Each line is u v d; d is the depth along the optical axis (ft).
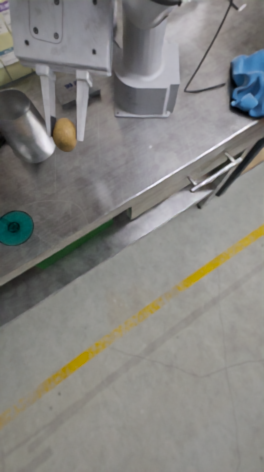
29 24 1.158
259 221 4.663
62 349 3.961
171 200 3.844
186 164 1.723
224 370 3.884
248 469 3.550
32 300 3.362
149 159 1.734
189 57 2.027
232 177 4.112
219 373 3.870
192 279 4.313
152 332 4.041
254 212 4.720
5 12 1.864
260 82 1.772
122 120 1.838
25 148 1.519
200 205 4.589
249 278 4.327
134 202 1.725
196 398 3.768
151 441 3.613
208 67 1.994
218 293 4.243
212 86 1.913
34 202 1.625
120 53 1.701
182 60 2.018
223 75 1.969
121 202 1.628
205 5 2.192
